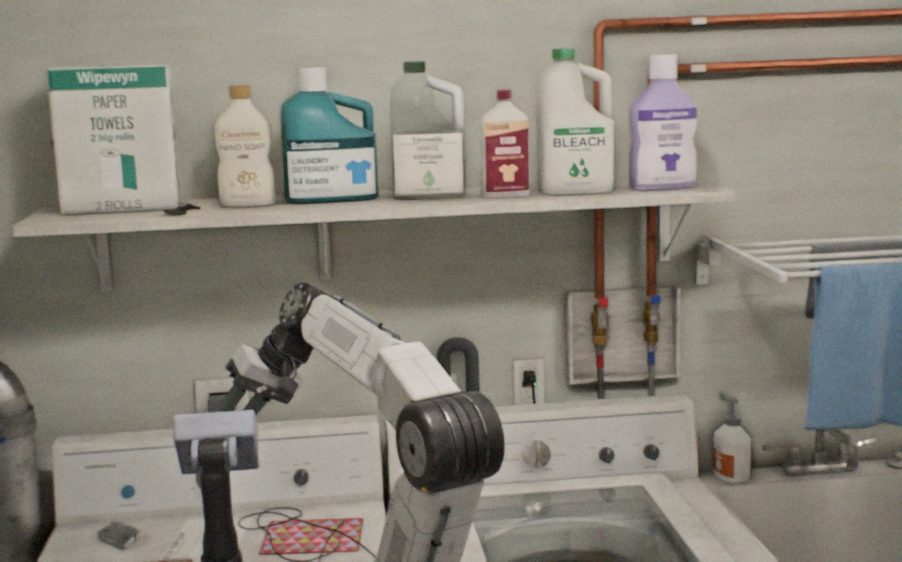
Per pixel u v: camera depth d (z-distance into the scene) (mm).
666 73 2383
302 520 2444
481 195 2424
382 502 2544
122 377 2637
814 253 2529
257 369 1814
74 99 2290
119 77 2295
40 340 2600
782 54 2667
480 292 2694
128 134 2318
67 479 2485
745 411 2827
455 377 2676
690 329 2771
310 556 2291
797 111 2697
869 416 2344
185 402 2665
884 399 2356
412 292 2676
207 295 2623
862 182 2749
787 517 2764
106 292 2596
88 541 2397
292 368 1831
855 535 2790
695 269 2743
